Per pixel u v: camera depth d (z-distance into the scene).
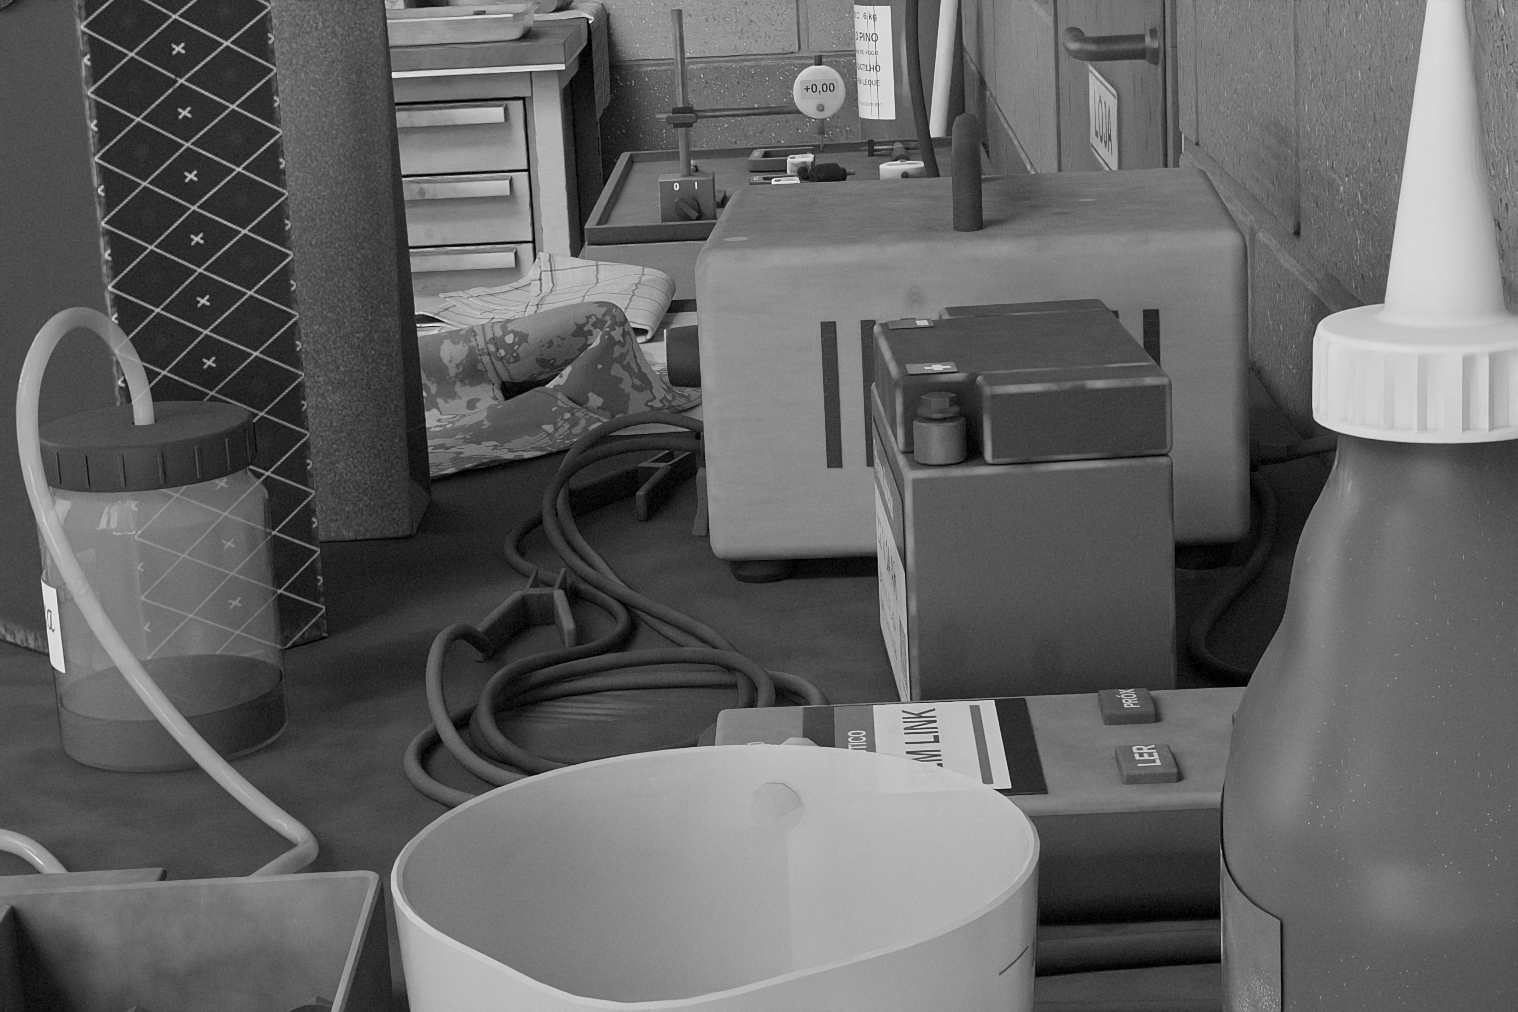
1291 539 1.224
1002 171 3.942
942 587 0.939
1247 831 0.421
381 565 1.258
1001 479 0.931
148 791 0.982
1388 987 0.402
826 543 1.184
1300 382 1.485
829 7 4.860
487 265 4.220
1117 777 0.837
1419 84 0.417
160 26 1.061
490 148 4.213
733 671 1.045
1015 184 1.301
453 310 1.790
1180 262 1.146
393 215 1.268
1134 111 2.219
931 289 1.155
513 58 4.135
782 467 1.177
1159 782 0.830
